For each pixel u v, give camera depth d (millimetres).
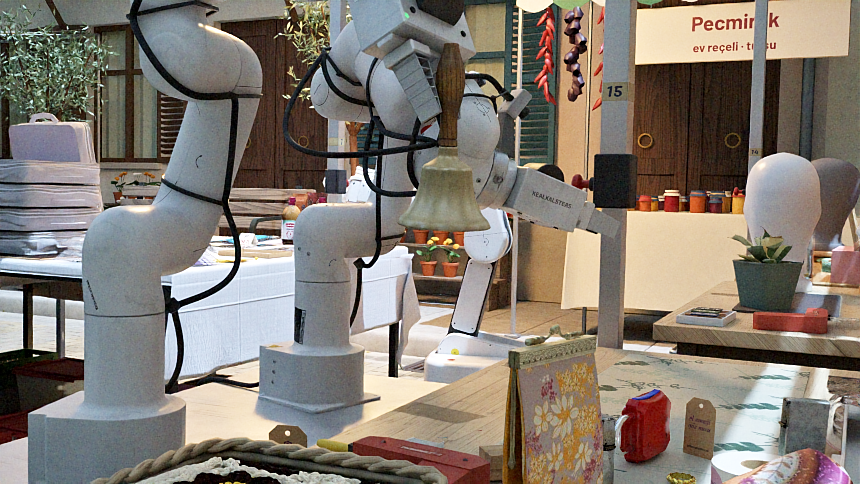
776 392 1046
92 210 2901
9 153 9657
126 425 890
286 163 8124
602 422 680
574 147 6884
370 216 1311
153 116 8872
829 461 426
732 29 4730
